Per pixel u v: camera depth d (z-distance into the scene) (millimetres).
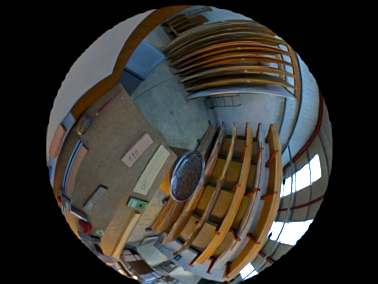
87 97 111
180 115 1873
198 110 2419
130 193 385
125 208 347
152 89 1213
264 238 474
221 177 1636
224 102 2457
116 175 324
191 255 1035
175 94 1645
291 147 2174
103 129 255
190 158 818
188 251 1154
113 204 289
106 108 245
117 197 317
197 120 2442
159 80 1263
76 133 138
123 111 319
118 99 281
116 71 143
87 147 196
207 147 2383
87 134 190
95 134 225
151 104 1276
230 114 2964
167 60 1211
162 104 1451
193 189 956
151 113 1315
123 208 336
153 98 1277
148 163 462
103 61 50
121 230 280
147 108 1236
